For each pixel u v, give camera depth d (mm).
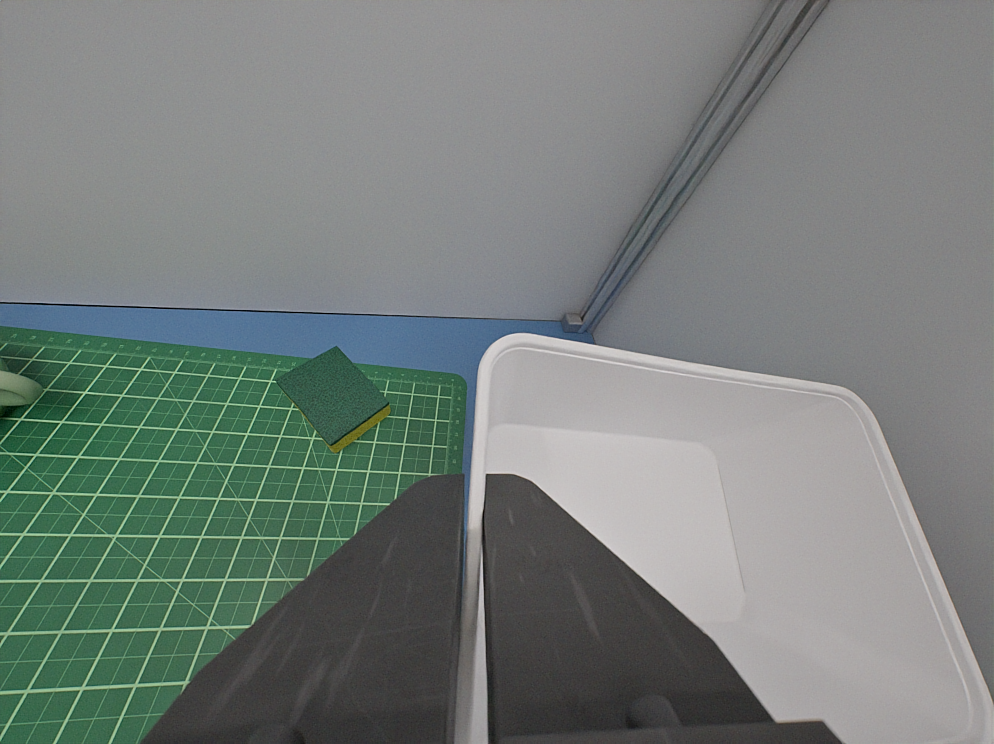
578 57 193
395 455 281
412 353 343
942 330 135
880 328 154
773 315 200
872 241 156
